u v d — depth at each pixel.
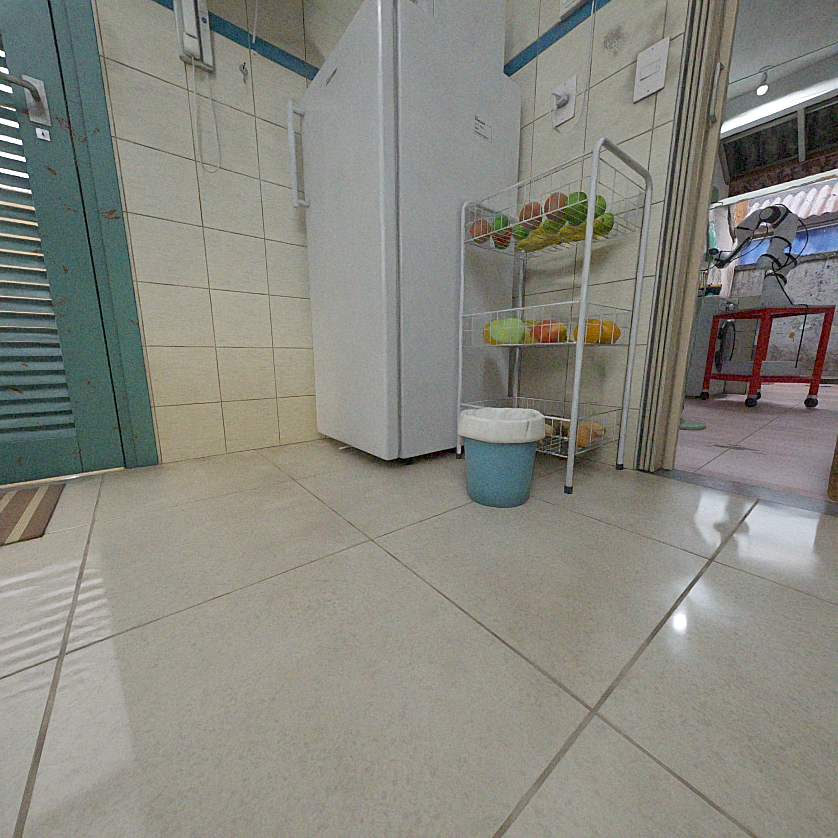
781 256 2.487
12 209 0.962
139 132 1.075
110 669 0.425
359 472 1.133
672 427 1.097
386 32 0.918
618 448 1.180
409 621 0.499
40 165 0.967
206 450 1.306
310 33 1.326
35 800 0.302
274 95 1.281
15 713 0.374
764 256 2.519
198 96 1.149
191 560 0.649
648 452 1.102
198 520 0.806
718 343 2.975
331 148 1.159
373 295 1.064
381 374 1.079
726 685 0.403
